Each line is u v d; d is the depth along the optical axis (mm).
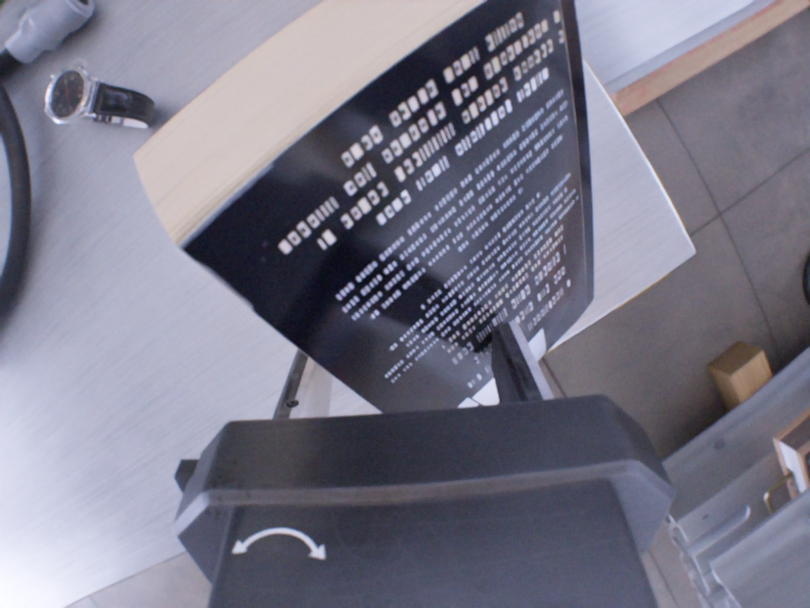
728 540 724
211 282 278
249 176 83
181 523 99
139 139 267
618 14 380
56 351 292
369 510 92
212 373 286
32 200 277
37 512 315
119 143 268
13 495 315
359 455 101
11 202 259
